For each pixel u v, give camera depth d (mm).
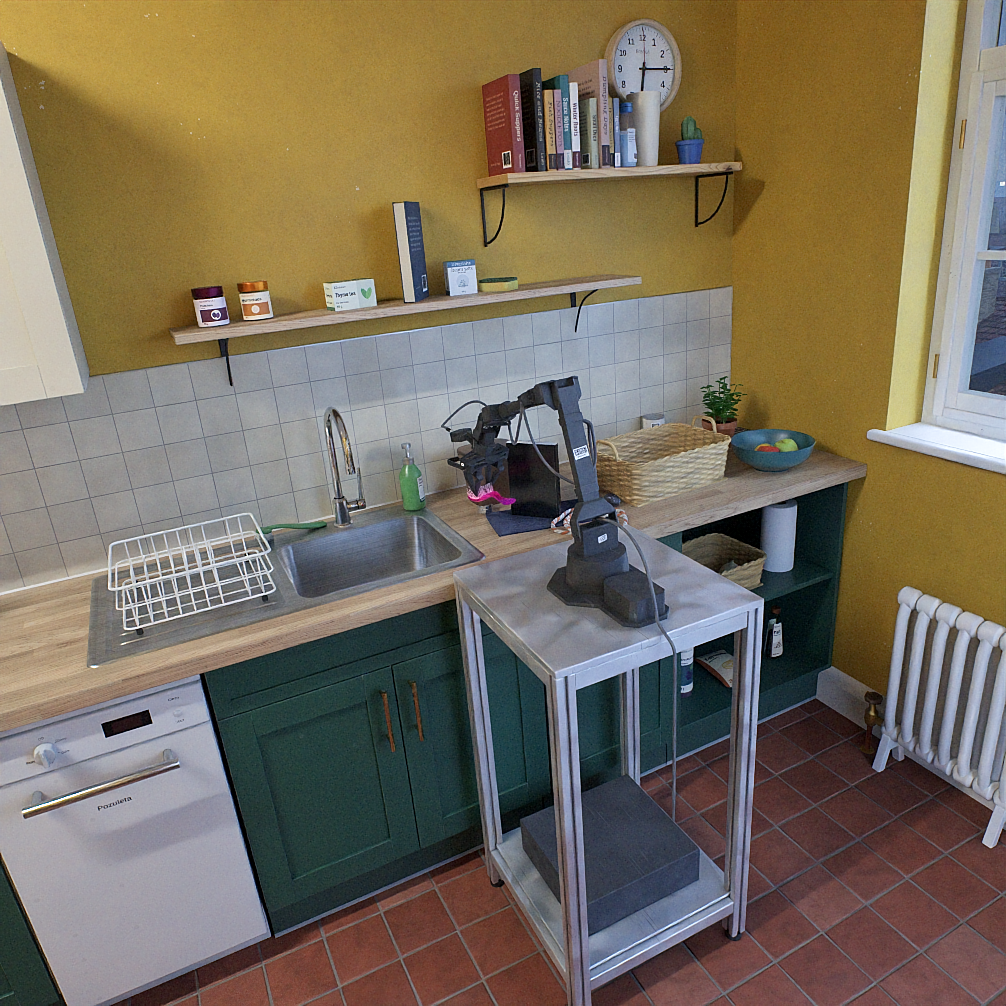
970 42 1887
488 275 2218
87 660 1530
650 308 2497
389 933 1925
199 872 1692
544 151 2002
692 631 1439
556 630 1446
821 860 2033
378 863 1932
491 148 2057
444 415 2275
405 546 2184
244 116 1816
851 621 2486
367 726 1805
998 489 1936
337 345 2070
